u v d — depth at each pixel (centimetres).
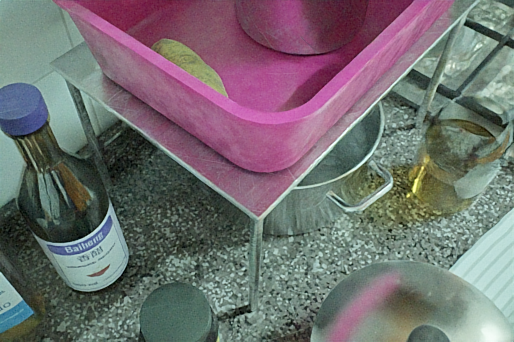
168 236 60.8
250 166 40.3
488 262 59.2
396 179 65.6
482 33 74.7
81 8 39.0
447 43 59.1
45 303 56.2
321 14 44.8
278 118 33.2
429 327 44.0
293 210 56.4
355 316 47.5
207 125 39.2
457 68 75.2
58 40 52.5
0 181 56.8
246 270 58.5
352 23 47.4
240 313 55.7
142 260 59.1
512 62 75.3
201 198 63.7
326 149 42.9
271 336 54.4
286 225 58.8
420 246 60.4
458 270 58.6
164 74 35.8
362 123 65.2
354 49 49.2
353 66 35.9
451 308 47.9
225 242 60.4
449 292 49.1
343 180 54.7
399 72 48.0
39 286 57.3
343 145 67.9
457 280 50.2
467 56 76.5
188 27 50.8
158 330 43.2
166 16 51.6
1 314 48.7
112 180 65.1
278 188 40.7
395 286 49.3
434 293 48.8
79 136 62.4
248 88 46.3
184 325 43.4
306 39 46.8
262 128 34.6
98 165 60.0
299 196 54.2
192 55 42.6
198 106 37.6
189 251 59.7
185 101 38.6
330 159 66.6
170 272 58.3
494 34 73.6
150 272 58.3
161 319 43.7
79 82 46.9
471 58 75.7
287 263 59.0
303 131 36.9
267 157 38.5
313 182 64.6
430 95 65.3
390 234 61.2
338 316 47.8
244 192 40.5
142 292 56.9
